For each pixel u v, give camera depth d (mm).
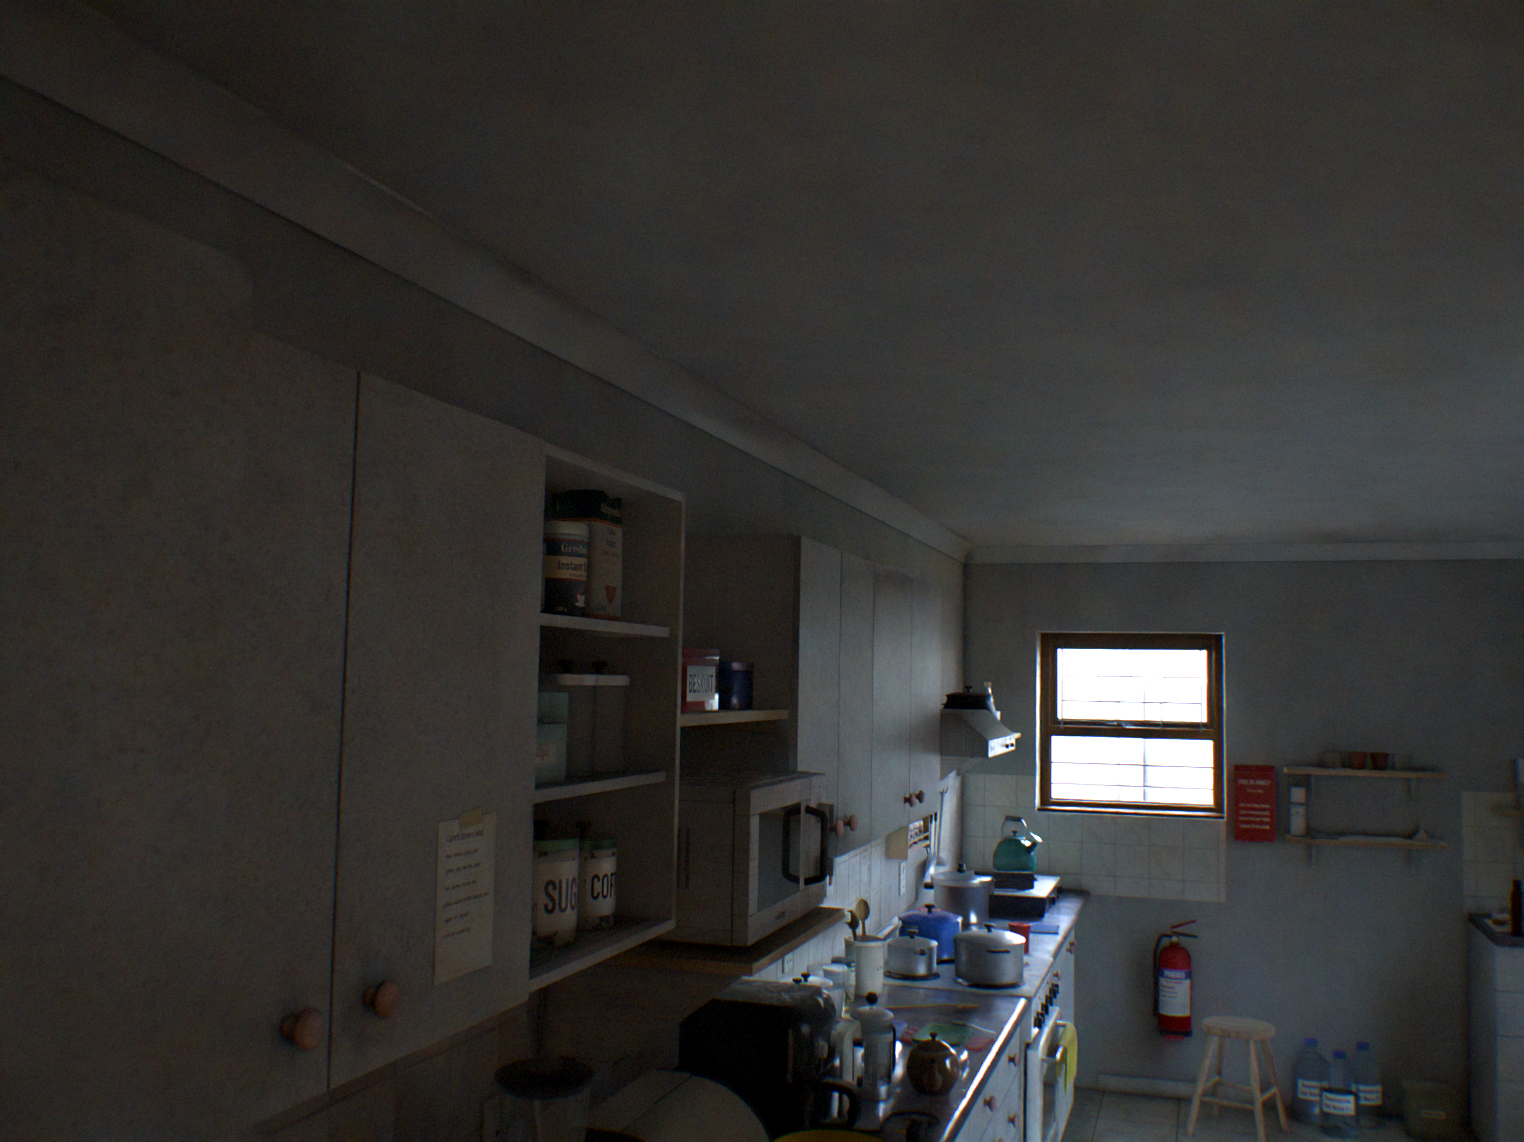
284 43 1375
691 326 2478
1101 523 5371
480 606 1532
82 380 686
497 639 1568
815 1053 2603
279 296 1687
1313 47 1338
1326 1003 5789
